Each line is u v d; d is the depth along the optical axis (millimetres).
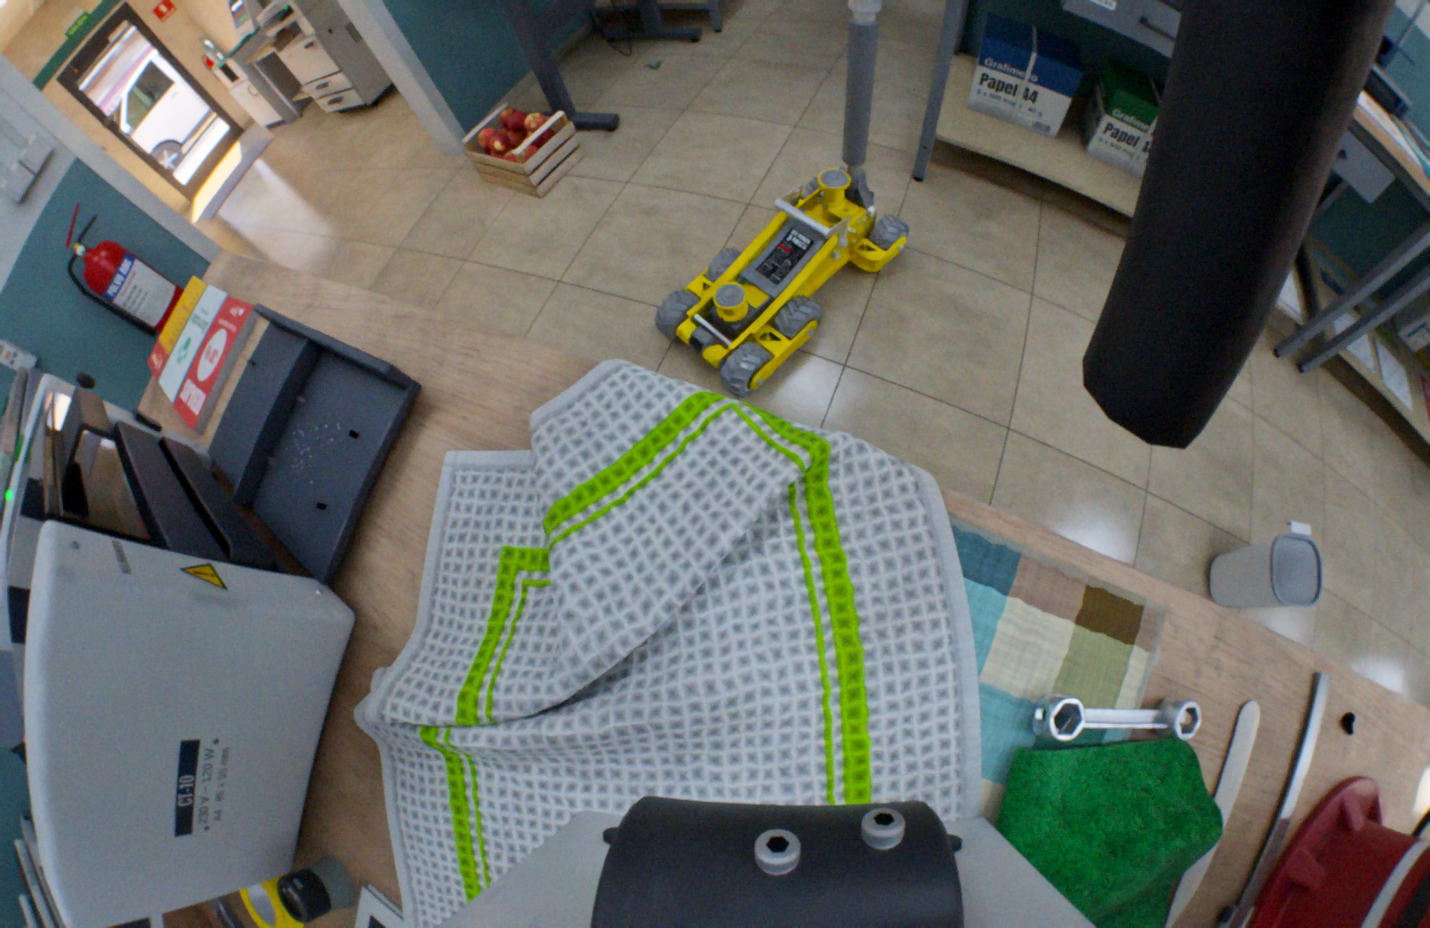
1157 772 165
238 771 158
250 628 167
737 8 1864
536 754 208
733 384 1133
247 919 190
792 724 208
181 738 124
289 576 222
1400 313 723
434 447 281
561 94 1488
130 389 788
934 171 1373
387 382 275
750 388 1157
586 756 211
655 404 262
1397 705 119
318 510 257
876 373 1196
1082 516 1023
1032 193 1309
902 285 1259
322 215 1855
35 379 198
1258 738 159
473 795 214
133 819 87
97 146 410
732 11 1856
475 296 1456
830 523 233
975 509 229
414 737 205
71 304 518
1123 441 1054
